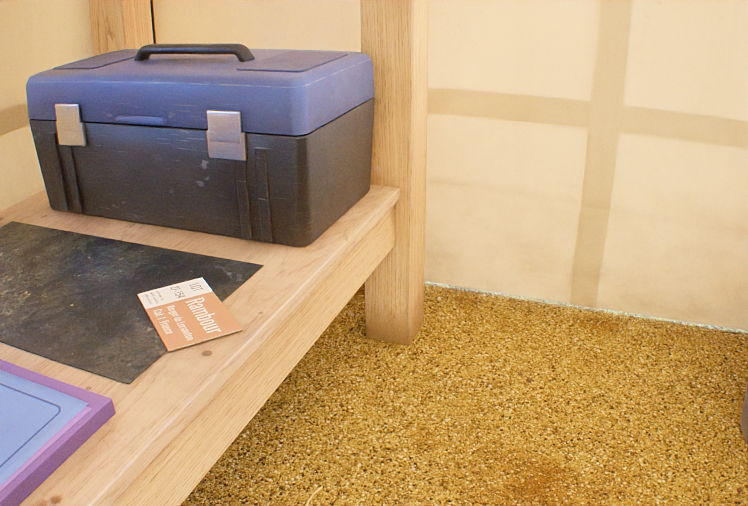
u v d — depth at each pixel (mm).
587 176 990
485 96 992
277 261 674
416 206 904
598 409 836
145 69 711
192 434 487
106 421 438
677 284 1006
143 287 618
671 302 1021
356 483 722
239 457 757
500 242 1085
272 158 661
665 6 852
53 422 412
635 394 861
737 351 946
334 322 1038
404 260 919
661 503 678
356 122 764
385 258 928
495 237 1085
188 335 539
